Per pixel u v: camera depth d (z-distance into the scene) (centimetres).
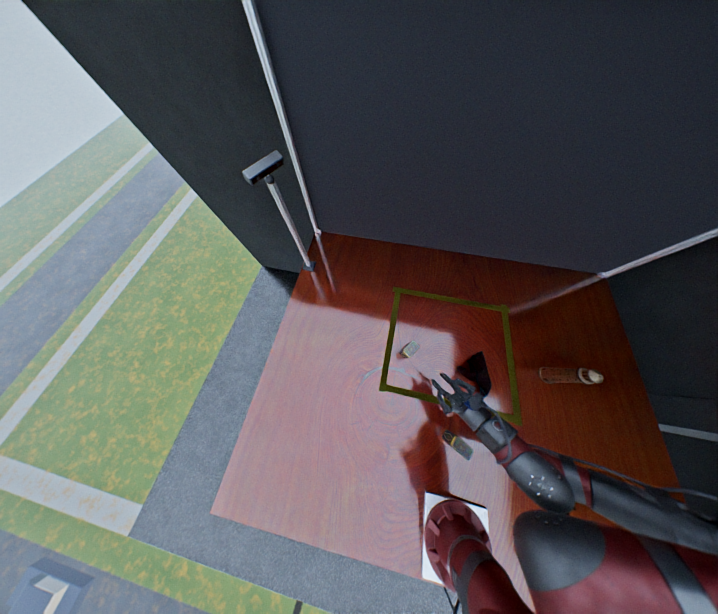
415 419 68.8
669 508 35.4
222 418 138.3
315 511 59.5
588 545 29.4
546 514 34.8
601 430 66.7
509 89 43.7
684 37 33.9
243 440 67.1
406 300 87.4
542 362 75.9
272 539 113.3
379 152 61.5
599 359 76.0
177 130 79.3
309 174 73.9
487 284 90.0
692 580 24.1
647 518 35.8
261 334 162.5
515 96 44.5
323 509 59.7
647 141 46.9
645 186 55.5
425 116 51.0
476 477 62.2
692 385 68.2
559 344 78.6
